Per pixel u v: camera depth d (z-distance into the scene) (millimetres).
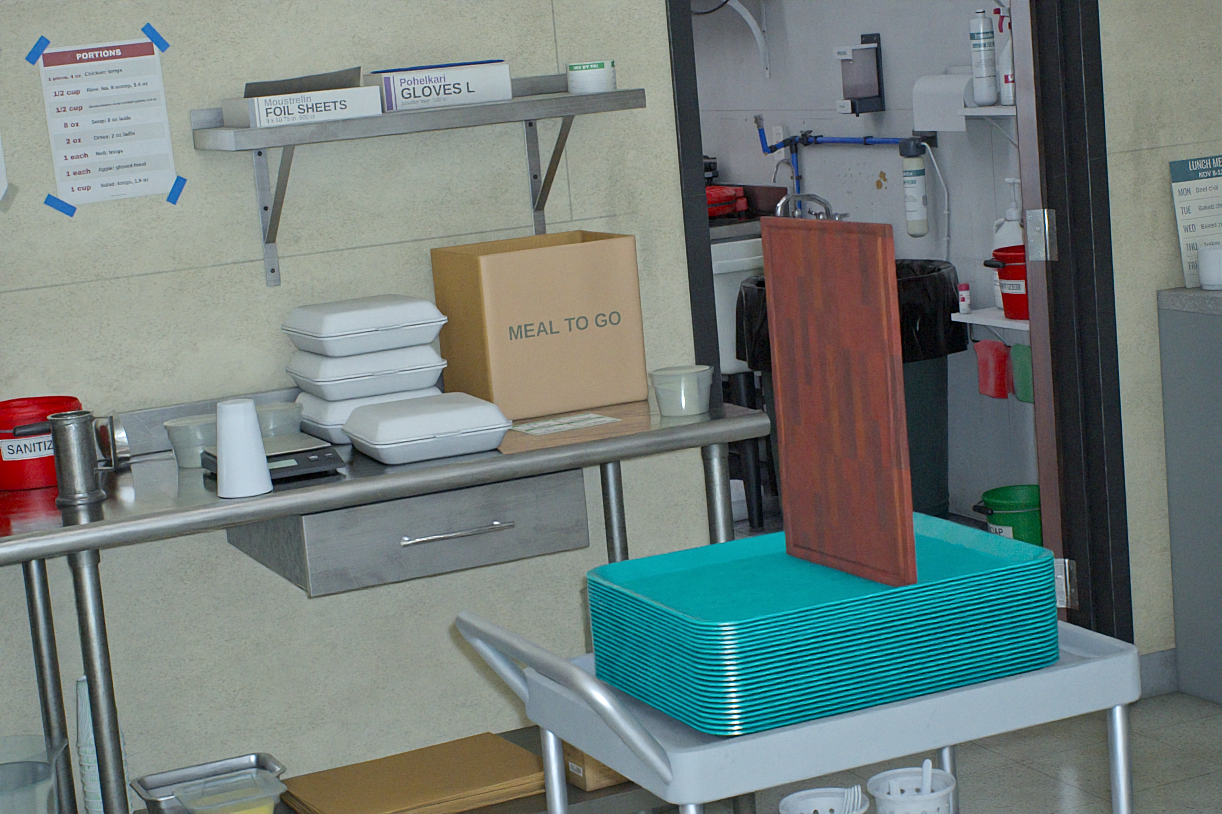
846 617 2611
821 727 2562
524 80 4630
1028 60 5297
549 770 2886
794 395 2841
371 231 4541
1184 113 5274
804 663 2595
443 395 4226
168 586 4455
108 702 3839
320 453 4038
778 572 2831
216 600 4495
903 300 6812
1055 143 5250
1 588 4329
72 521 3785
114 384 4372
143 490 4002
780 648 2580
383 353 4289
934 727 2621
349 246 4526
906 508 2662
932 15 7181
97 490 3948
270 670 4553
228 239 4430
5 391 4294
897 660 2642
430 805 4194
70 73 4279
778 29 8061
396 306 4292
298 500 3875
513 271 4341
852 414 2731
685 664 2610
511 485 4056
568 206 4700
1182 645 5394
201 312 4424
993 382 6652
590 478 4783
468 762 4387
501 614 4736
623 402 4459
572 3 4657
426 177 4574
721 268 7293
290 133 4168
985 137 7017
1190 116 5281
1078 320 5286
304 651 4577
